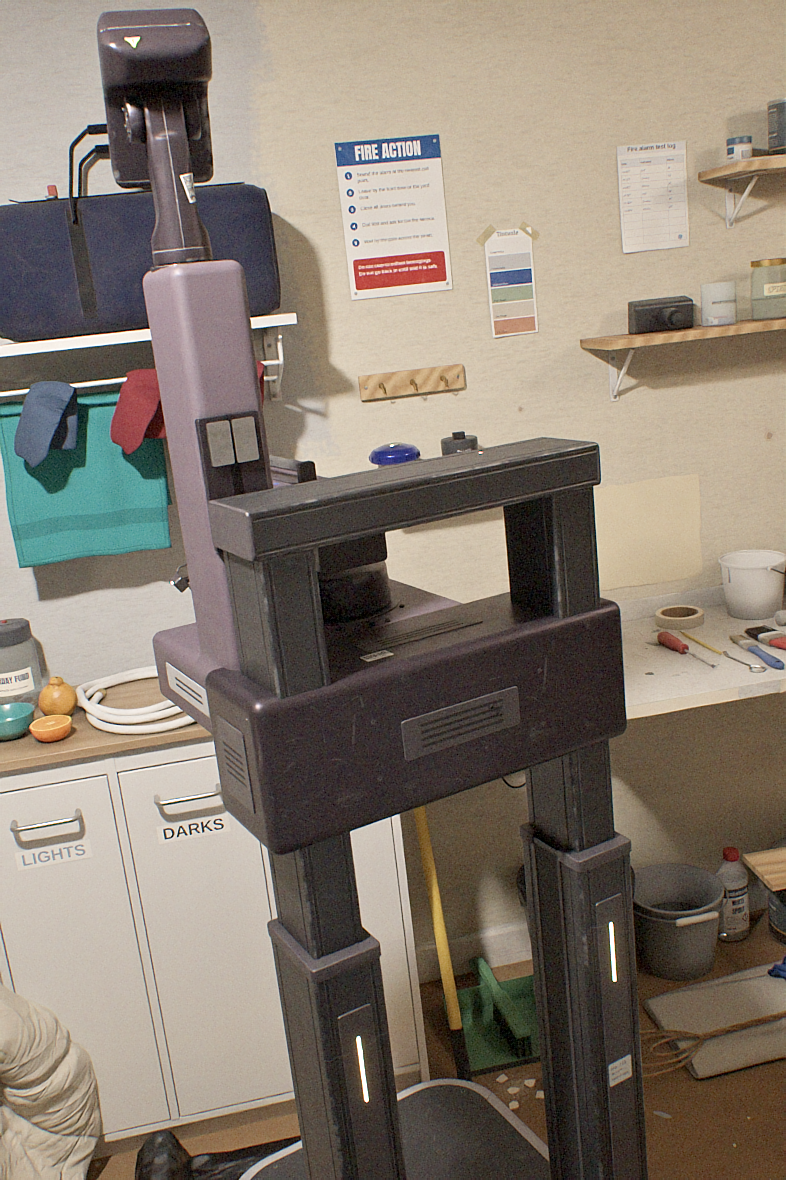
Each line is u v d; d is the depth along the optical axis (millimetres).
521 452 1243
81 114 2090
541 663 1266
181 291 1110
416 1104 1896
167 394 1193
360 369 2302
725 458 2511
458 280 2301
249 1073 2195
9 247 1880
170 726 1996
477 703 1230
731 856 2630
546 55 2233
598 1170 1450
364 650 1226
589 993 1381
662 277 2386
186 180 1137
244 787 1169
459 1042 2287
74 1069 2048
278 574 1092
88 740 2000
